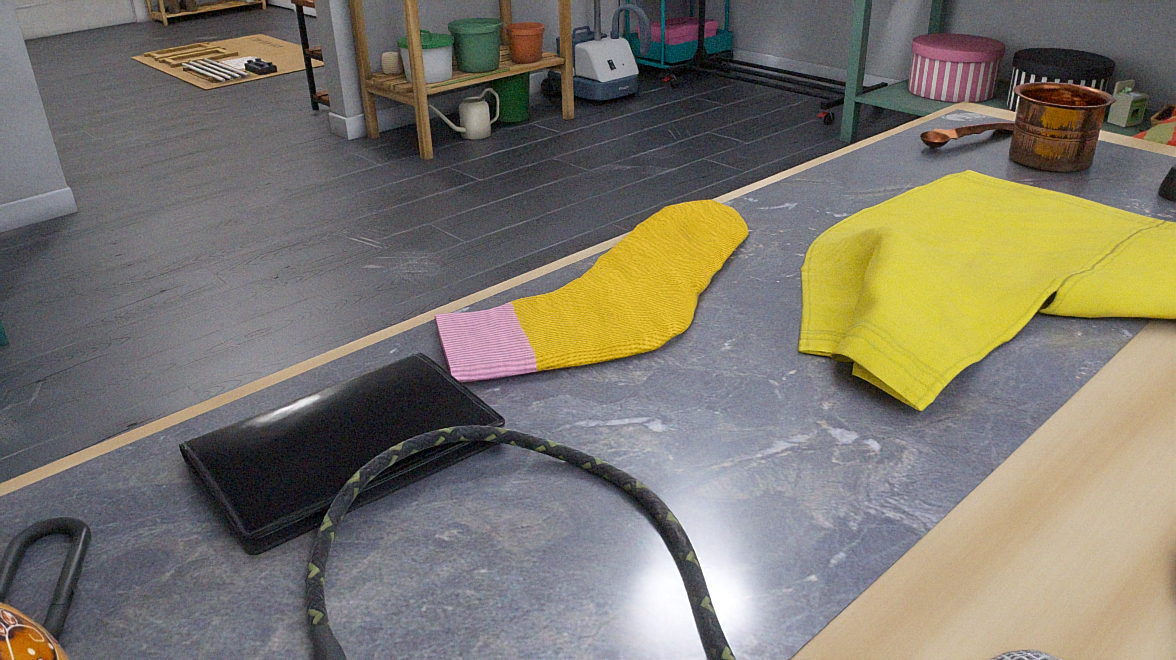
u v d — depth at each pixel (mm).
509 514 330
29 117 2662
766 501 333
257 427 363
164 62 4710
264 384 413
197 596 297
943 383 377
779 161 3087
